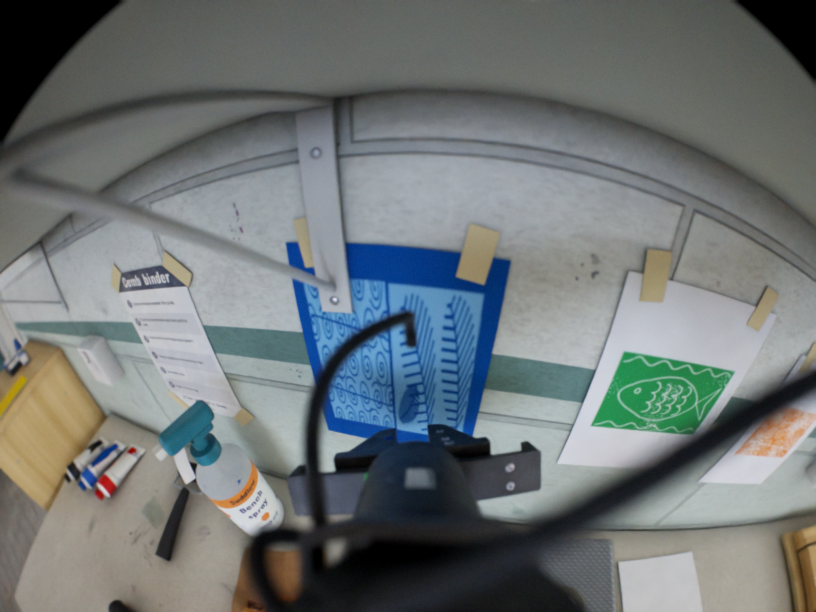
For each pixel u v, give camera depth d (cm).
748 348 16.3
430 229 17.0
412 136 13.3
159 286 22.8
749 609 24.0
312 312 22.5
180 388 34.2
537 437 27.7
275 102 8.5
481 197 15.2
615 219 14.2
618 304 17.6
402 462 13.9
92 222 17.7
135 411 45.4
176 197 16.5
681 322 16.9
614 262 15.9
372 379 26.2
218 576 32.3
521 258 17.2
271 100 8.0
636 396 22.1
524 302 19.2
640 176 12.0
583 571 34.6
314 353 25.3
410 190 15.6
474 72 7.4
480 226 16.4
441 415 27.7
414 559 6.5
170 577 30.4
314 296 21.4
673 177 11.3
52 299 27.8
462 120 12.4
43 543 24.6
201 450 27.0
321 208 16.5
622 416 23.8
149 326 27.0
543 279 17.8
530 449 18.0
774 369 16.5
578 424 25.4
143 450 45.2
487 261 17.6
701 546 34.3
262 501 34.3
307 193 15.8
